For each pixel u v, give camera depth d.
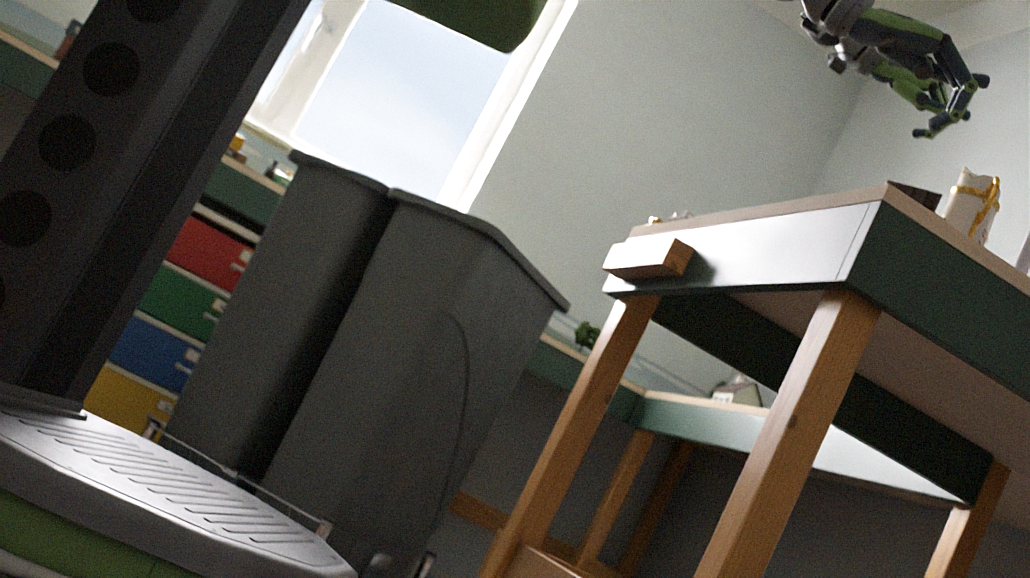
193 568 1.063
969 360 1.159
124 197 1.321
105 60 1.294
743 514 1.099
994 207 1.304
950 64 1.313
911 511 2.738
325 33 3.636
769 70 3.953
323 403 2.295
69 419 1.399
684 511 3.683
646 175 3.800
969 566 1.903
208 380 2.414
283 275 2.427
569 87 3.719
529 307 2.544
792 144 3.977
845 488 3.007
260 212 2.894
